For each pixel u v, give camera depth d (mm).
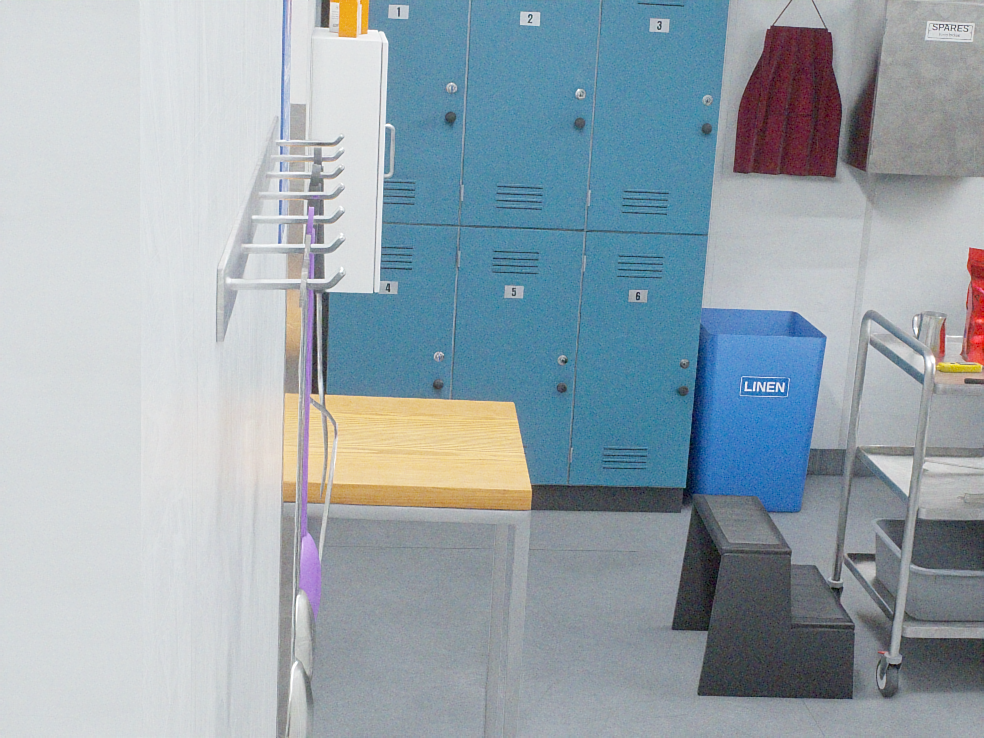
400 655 4182
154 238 535
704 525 4357
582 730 3835
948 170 5299
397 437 2740
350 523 5104
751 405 5304
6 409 507
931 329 4206
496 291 5066
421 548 4927
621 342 5149
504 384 5150
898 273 5681
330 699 3919
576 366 5160
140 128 489
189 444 694
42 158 487
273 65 1474
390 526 5097
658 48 4911
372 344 5075
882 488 5741
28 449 511
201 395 751
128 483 517
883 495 5665
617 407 5206
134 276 499
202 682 810
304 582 1128
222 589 949
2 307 498
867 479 5832
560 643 4309
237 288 879
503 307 5082
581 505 5329
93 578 524
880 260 5662
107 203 493
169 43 565
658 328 5148
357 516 2510
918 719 3988
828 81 5410
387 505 2514
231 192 927
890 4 5136
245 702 1282
